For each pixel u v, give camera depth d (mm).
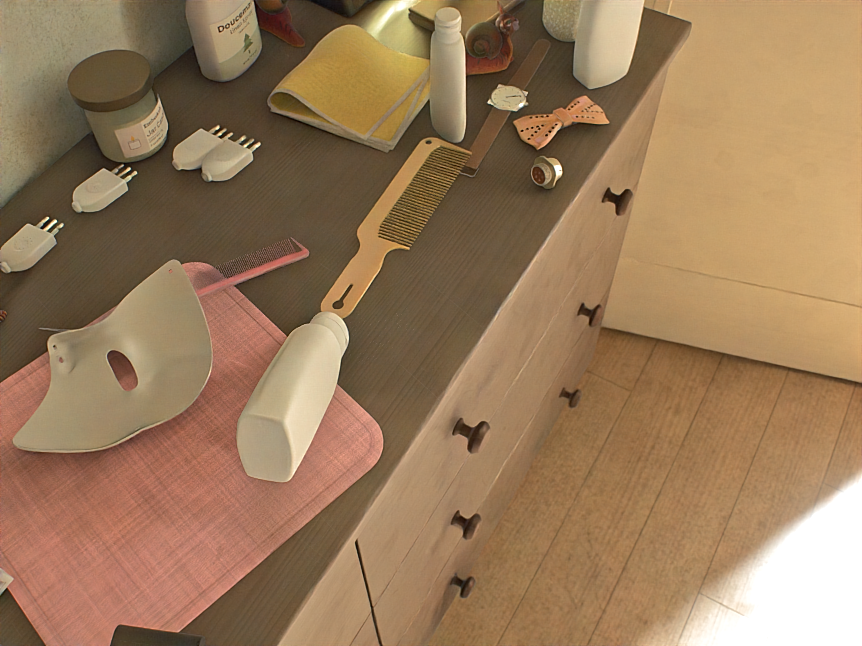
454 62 769
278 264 749
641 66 918
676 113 1237
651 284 1557
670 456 1546
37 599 581
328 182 818
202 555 600
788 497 1497
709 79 1175
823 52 1093
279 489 629
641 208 1410
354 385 686
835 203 1288
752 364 1660
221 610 581
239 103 887
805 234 1356
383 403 676
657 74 911
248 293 741
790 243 1381
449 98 803
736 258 1443
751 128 1221
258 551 602
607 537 1458
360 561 724
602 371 1654
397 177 819
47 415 655
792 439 1564
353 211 796
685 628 1366
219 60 879
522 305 847
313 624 667
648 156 1317
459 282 746
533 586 1410
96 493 628
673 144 1285
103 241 777
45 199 809
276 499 625
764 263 1434
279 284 746
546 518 1479
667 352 1678
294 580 593
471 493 1036
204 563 596
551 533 1463
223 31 856
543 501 1498
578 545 1450
